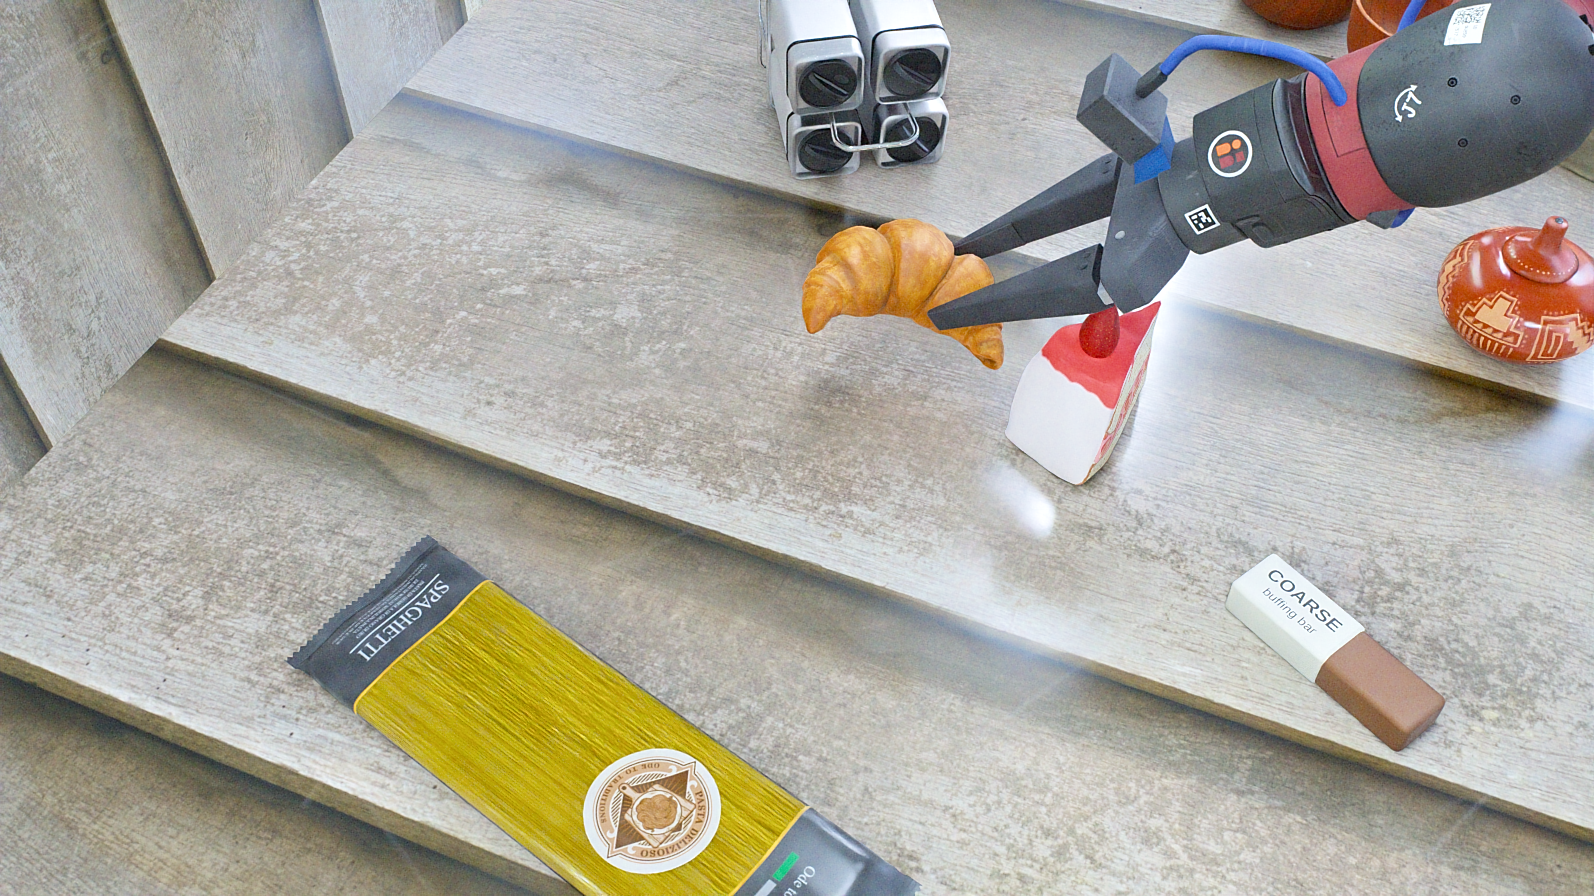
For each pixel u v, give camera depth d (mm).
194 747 823
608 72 1212
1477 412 979
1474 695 844
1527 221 1098
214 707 839
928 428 970
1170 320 1033
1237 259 1072
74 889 771
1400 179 770
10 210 873
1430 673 853
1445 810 799
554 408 981
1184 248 853
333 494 935
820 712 837
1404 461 953
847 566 901
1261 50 787
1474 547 910
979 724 832
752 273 1062
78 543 911
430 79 1206
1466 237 1087
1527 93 730
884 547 909
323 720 834
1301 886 772
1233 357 1010
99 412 979
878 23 1060
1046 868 778
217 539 913
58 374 946
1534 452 957
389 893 770
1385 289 1052
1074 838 789
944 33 1060
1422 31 761
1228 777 812
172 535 915
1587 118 739
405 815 797
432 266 1067
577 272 1063
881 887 754
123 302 980
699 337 1022
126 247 968
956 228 1093
